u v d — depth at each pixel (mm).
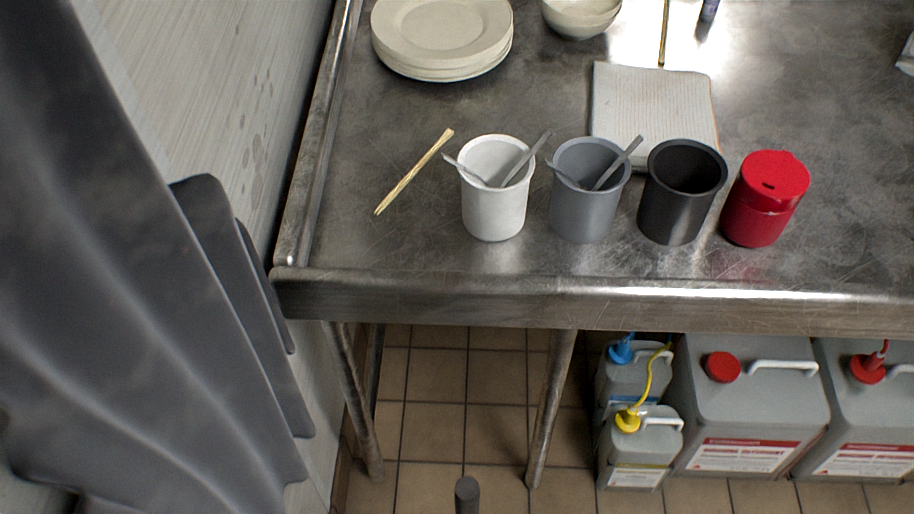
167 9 695
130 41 625
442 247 1038
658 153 991
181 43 729
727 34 1330
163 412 611
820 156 1139
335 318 993
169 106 706
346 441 1653
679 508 1661
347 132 1183
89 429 471
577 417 1798
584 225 1001
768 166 960
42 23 411
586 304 937
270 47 1028
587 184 1066
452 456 1741
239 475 805
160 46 683
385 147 1161
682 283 920
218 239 683
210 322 676
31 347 426
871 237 1040
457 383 1858
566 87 1245
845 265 1011
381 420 1799
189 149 757
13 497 485
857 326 951
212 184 633
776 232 991
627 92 1206
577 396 1833
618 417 1490
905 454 1530
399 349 1920
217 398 750
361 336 1819
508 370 1879
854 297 908
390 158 1146
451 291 928
